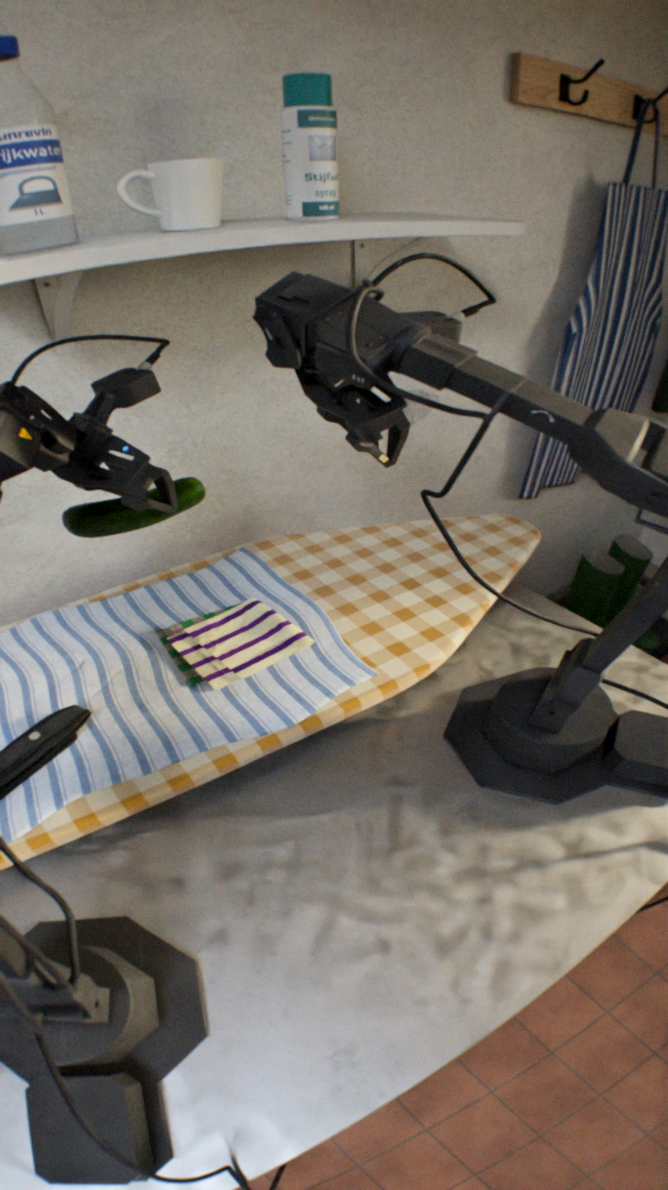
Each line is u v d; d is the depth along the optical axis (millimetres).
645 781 626
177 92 482
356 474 1090
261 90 518
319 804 631
